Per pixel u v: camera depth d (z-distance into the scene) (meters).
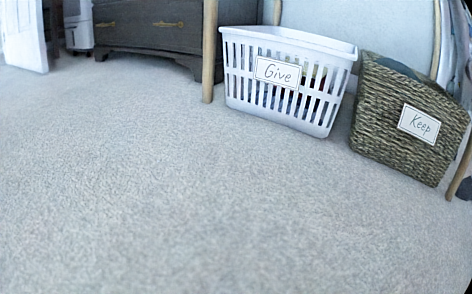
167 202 0.363
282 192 0.381
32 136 0.524
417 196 0.341
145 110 0.643
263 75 0.530
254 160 0.457
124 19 0.919
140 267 0.266
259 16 0.946
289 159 0.461
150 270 0.263
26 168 0.416
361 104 0.427
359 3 0.680
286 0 0.883
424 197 0.334
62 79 0.939
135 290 0.239
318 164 0.447
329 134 0.555
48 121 0.593
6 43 1.359
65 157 0.453
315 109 0.641
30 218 0.312
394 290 0.194
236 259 0.278
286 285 0.241
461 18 0.187
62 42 1.869
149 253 0.284
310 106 0.506
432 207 0.305
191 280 0.254
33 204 0.338
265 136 0.536
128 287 0.241
